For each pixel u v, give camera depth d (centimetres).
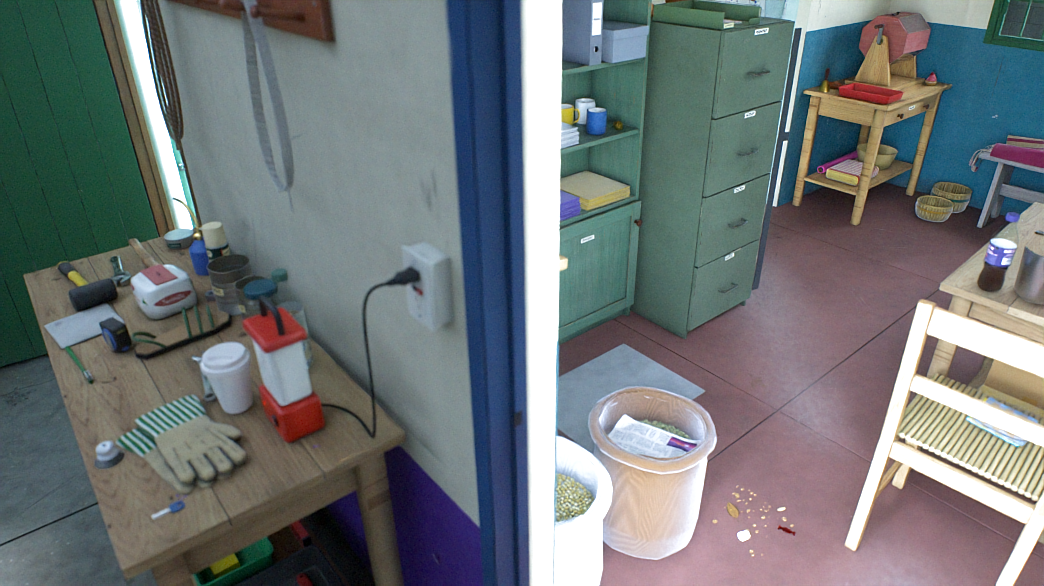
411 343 119.8
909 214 424.7
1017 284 188.6
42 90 256.9
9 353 288.8
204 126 184.1
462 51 79.8
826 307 327.1
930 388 166.9
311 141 126.3
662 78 267.7
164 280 162.7
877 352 293.5
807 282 349.1
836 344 299.4
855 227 408.1
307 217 141.4
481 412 106.3
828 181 420.6
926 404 192.9
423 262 97.1
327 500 130.4
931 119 426.0
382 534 139.5
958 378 276.1
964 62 412.0
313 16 104.6
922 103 407.9
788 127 412.7
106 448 119.5
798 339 303.4
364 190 114.7
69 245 284.4
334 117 114.8
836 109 399.1
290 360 119.4
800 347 297.8
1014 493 220.6
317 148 125.1
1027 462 171.4
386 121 100.7
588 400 268.1
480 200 88.2
